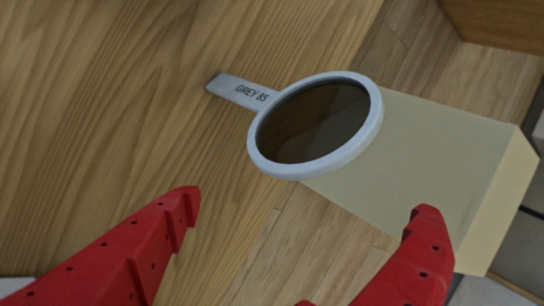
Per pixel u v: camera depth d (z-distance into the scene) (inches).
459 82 71.45
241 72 9.38
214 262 10.62
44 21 6.60
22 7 6.30
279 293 59.17
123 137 8.16
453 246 36.44
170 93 8.49
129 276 3.28
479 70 74.82
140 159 8.53
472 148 38.38
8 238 7.25
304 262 60.30
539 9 47.67
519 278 96.73
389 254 74.77
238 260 11.12
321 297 65.93
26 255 7.56
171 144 8.87
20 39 6.44
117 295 3.05
